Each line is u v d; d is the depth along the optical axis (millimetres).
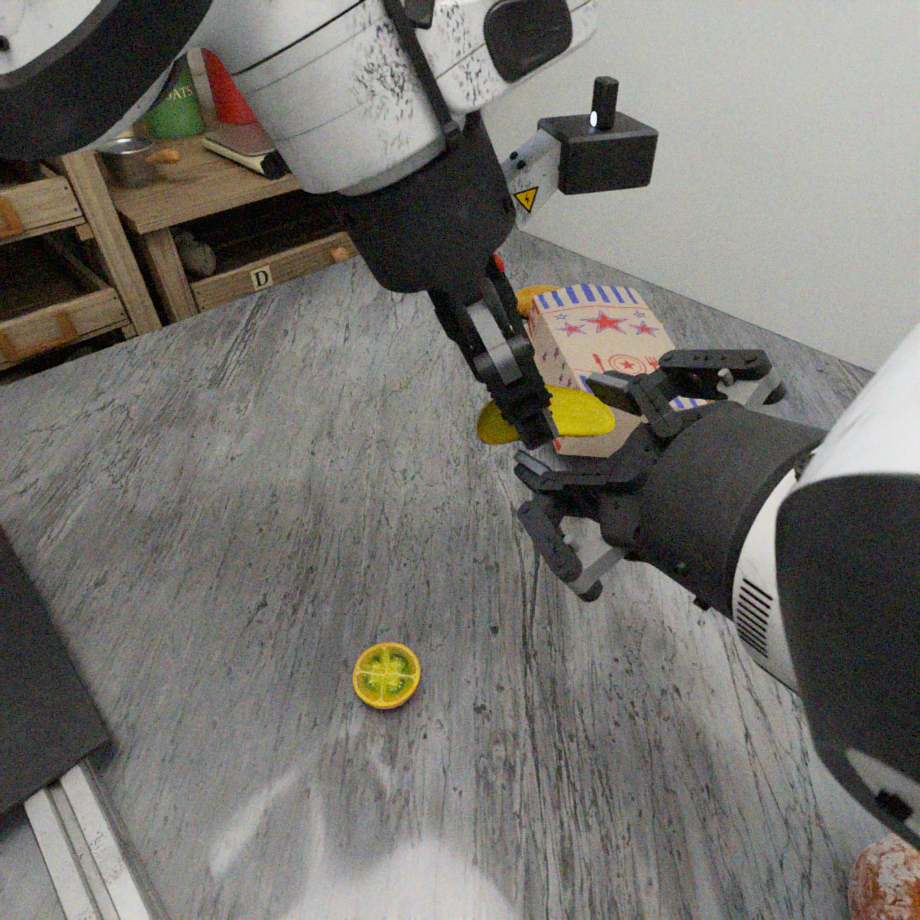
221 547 621
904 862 361
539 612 569
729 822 440
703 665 531
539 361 799
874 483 59
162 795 449
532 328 865
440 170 224
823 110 758
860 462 63
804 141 790
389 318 965
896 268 784
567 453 687
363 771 463
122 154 953
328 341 913
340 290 1032
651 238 1021
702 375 280
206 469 706
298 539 630
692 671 526
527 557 616
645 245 1035
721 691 513
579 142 242
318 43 184
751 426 203
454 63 200
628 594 584
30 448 729
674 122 899
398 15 183
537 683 517
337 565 606
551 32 205
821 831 436
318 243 1173
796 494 74
